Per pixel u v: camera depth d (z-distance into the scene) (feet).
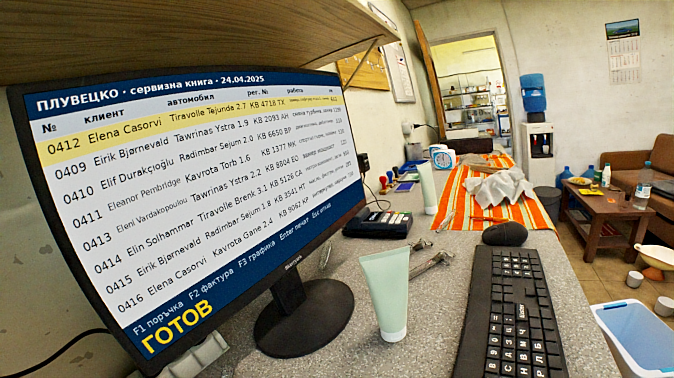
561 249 1.005
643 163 3.594
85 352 0.617
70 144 0.380
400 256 0.838
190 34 0.818
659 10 2.370
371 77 3.231
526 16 4.765
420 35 5.117
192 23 0.738
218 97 0.783
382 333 0.929
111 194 0.481
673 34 2.349
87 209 0.421
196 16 0.700
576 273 3.265
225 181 0.819
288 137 1.091
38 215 0.551
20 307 0.447
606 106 4.181
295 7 0.886
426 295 1.147
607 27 3.383
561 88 4.968
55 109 0.339
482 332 0.725
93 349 0.650
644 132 3.595
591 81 4.255
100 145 0.451
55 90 0.333
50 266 0.572
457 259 1.356
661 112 3.126
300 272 1.702
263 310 1.289
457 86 23.039
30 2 0.255
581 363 0.436
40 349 0.470
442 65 23.068
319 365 0.867
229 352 0.991
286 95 1.080
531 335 0.602
